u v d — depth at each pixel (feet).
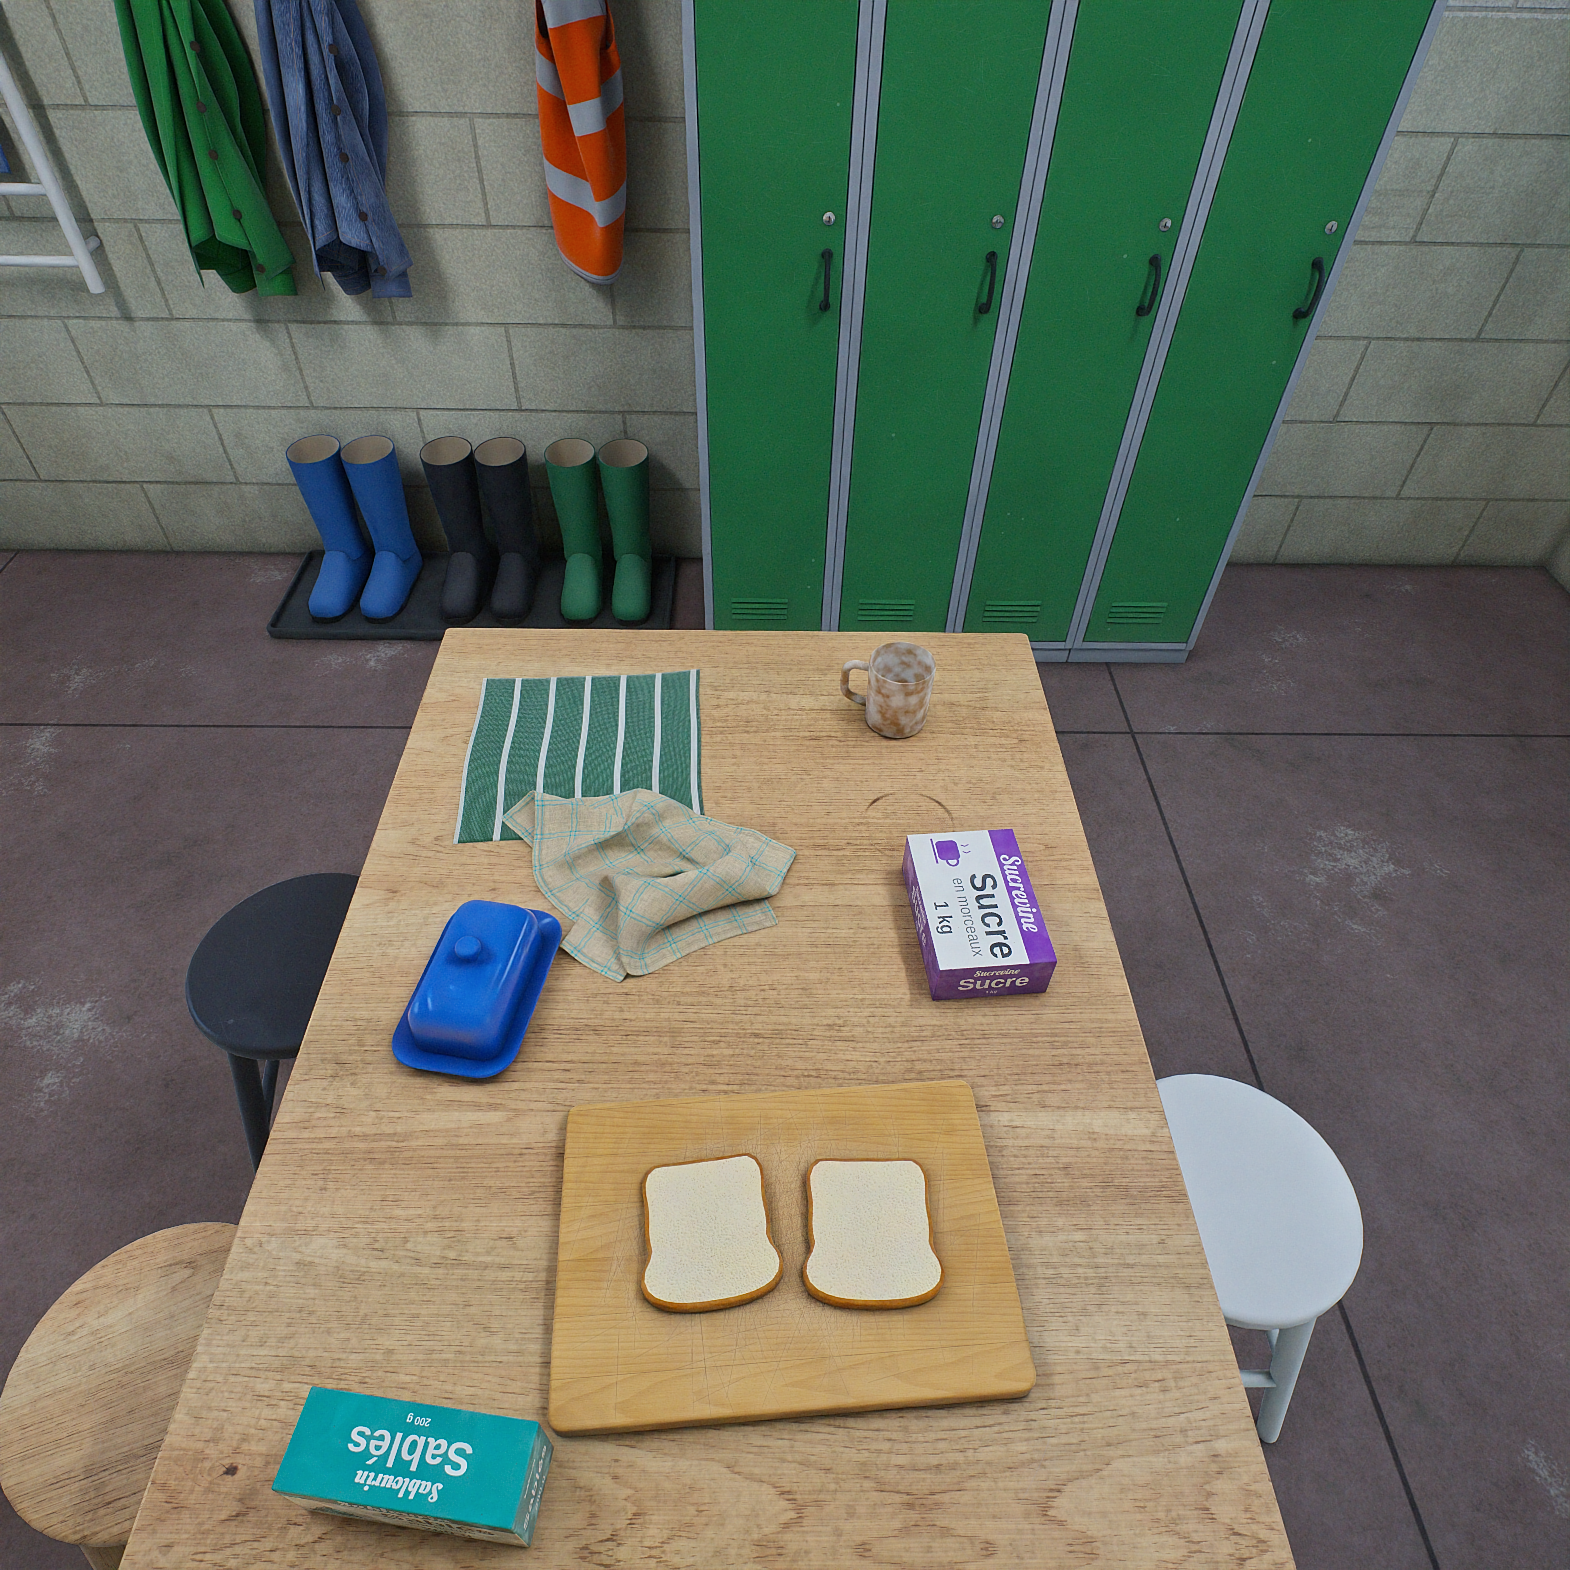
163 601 8.731
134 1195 5.252
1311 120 5.622
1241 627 8.779
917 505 7.312
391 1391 2.503
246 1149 5.431
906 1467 2.415
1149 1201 2.864
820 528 7.439
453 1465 2.193
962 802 3.911
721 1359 2.501
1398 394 8.297
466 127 6.884
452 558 8.628
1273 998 6.207
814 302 6.292
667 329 7.863
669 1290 2.569
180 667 8.138
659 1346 2.519
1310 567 9.433
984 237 6.035
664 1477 2.392
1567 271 7.624
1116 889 6.767
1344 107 5.579
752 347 6.488
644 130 6.907
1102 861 6.932
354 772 7.372
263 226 6.891
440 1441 2.223
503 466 8.032
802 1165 2.841
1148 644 8.242
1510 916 6.676
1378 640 8.691
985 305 6.196
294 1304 2.635
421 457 8.101
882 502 7.292
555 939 3.375
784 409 6.786
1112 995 3.328
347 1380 2.518
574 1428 2.397
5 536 9.111
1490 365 8.133
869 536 7.492
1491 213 7.333
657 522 9.077
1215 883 6.819
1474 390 8.280
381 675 8.119
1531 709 8.110
